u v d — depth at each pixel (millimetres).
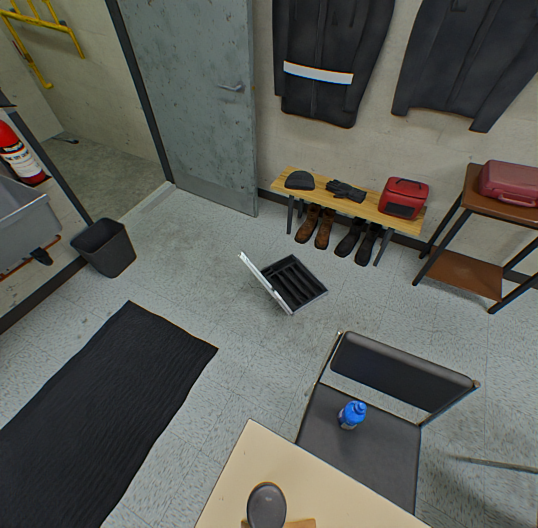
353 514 690
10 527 1227
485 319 1846
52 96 2890
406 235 2154
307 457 756
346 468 964
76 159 2899
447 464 1372
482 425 1475
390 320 1831
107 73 2349
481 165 1580
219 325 1794
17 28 2462
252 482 722
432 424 1472
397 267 2098
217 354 1680
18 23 2418
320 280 2017
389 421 1052
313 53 1448
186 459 1365
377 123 1683
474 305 1909
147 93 1988
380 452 993
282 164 2203
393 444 1008
